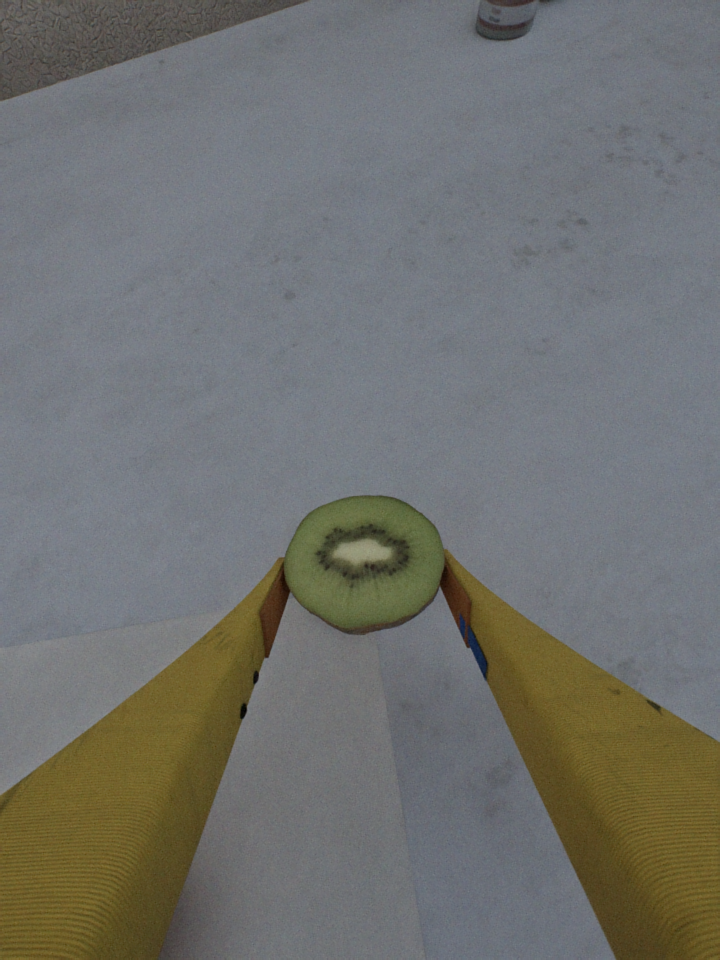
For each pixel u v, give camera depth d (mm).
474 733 124
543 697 59
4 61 306
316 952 107
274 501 159
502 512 151
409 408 171
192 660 73
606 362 174
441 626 136
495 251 204
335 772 122
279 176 241
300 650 136
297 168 243
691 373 169
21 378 192
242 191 238
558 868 110
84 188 249
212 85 288
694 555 140
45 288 216
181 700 62
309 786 121
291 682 132
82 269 220
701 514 145
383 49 291
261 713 129
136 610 145
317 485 160
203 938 109
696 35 269
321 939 108
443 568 108
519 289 193
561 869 110
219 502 160
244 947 108
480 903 109
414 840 115
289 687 132
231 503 159
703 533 143
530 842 113
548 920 107
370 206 225
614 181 219
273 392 179
